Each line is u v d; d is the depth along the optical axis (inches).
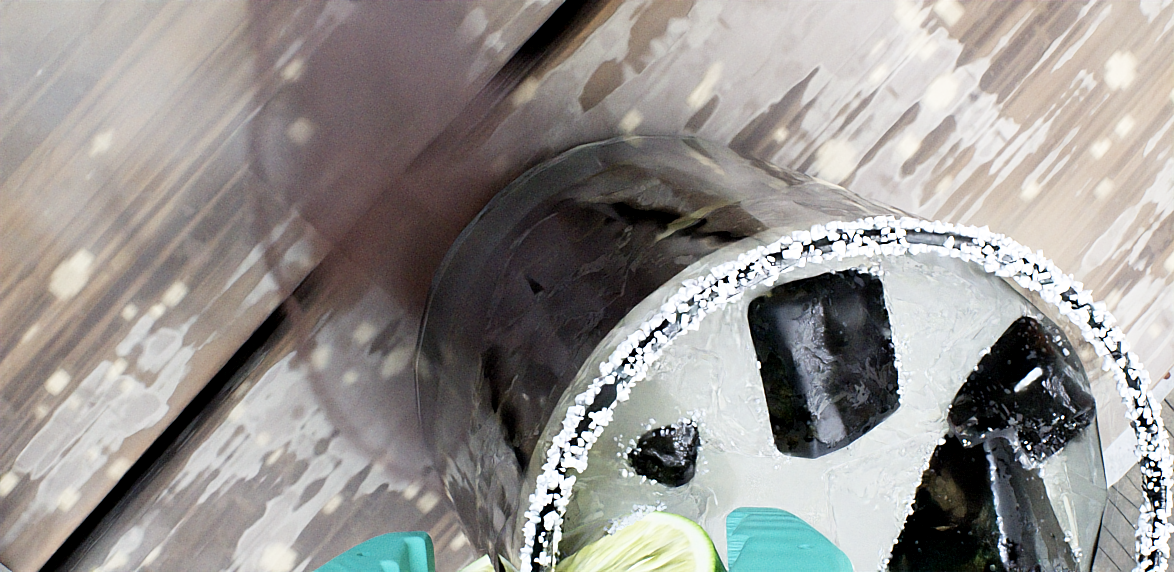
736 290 8.03
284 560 11.93
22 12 10.73
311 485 11.86
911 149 12.43
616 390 7.99
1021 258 8.37
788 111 12.14
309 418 11.76
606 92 11.79
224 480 11.70
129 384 11.41
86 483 11.47
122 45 10.94
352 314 11.68
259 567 11.89
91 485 11.48
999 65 12.47
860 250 8.16
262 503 11.80
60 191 11.03
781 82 12.08
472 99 11.55
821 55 12.11
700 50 11.89
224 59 11.12
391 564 7.79
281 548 11.90
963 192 12.60
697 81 11.93
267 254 11.44
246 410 11.65
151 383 11.44
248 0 11.08
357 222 11.54
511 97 11.71
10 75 10.80
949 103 12.43
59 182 11.02
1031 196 12.75
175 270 11.33
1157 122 12.89
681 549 8.29
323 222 11.48
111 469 11.51
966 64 12.40
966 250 8.26
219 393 11.82
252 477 11.75
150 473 11.73
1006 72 12.49
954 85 12.41
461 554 12.24
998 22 12.39
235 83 11.17
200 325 11.45
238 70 11.16
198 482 11.66
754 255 8.07
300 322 11.59
